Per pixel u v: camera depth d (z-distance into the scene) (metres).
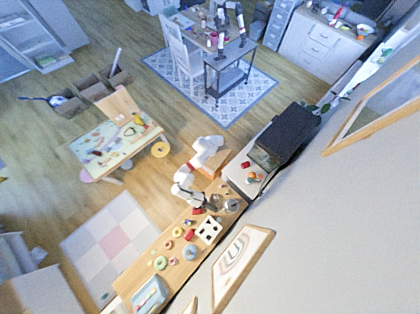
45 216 1.876
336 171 0.500
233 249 0.738
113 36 3.324
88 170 1.635
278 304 0.292
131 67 2.980
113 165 1.673
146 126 1.803
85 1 3.801
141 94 2.727
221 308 0.435
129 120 1.896
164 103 2.676
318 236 0.341
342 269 0.240
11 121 2.364
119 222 1.890
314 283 0.262
